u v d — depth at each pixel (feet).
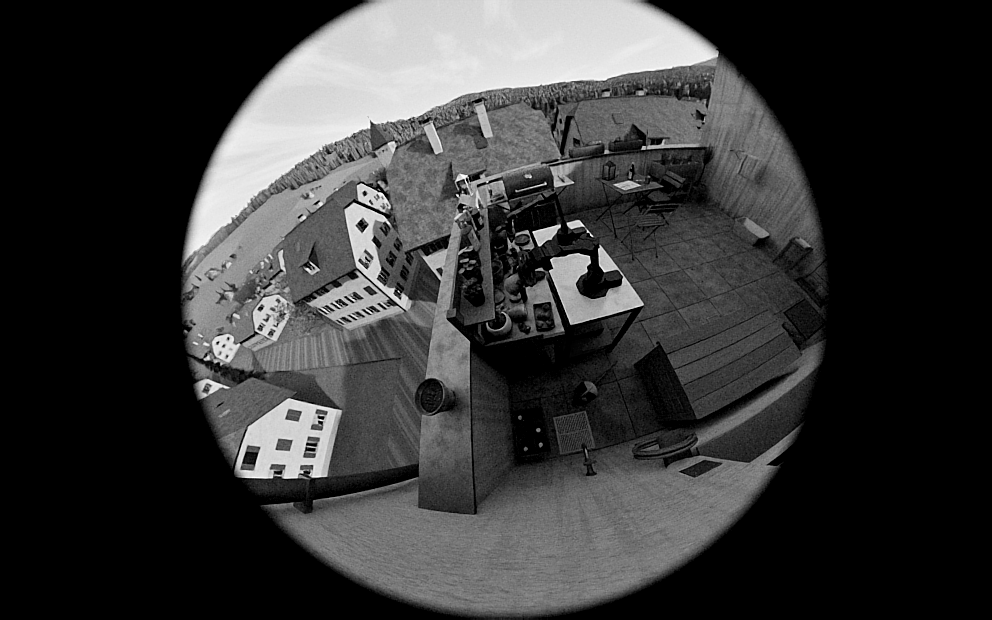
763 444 1.075
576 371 5.083
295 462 27.309
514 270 2.468
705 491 0.787
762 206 4.906
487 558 0.746
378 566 0.534
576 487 1.851
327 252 45.329
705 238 6.641
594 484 1.801
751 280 4.701
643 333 5.154
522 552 0.792
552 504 1.515
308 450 32.254
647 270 6.543
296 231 45.241
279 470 22.845
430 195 37.023
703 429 2.175
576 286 3.647
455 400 2.385
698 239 6.729
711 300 4.948
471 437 2.038
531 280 2.191
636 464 2.016
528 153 34.754
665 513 0.785
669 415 3.086
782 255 4.377
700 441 1.786
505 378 5.034
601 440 3.787
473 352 3.174
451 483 1.701
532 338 3.061
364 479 1.662
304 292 47.443
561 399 4.711
